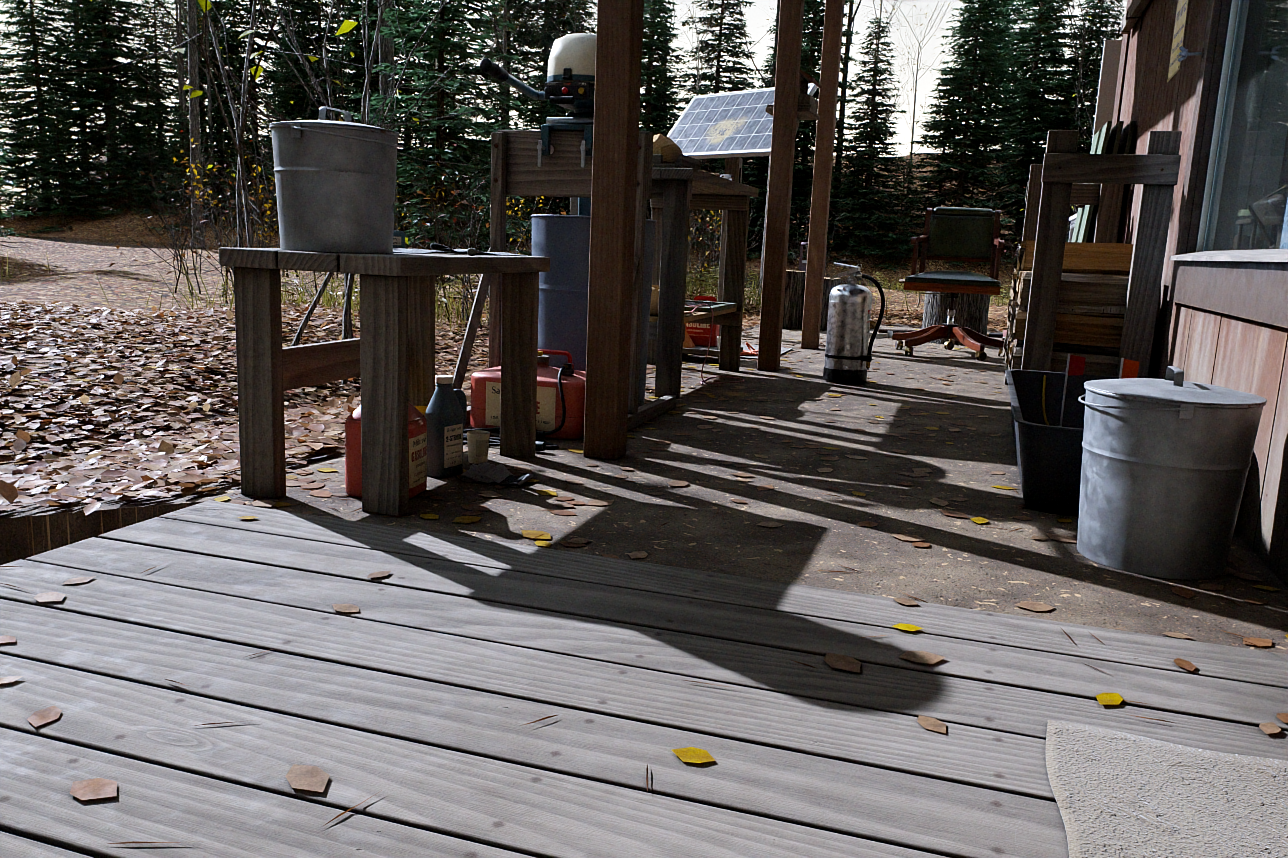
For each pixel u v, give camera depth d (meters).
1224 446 1.742
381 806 0.975
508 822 0.957
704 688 1.264
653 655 1.361
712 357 5.048
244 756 1.056
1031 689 1.312
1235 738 1.194
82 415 3.938
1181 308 2.958
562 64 2.912
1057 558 1.894
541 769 1.064
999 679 1.329
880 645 1.427
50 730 1.092
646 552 1.822
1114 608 1.634
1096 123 5.531
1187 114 3.175
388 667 1.285
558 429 2.752
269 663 1.283
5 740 1.066
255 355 2.022
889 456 2.778
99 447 3.598
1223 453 1.745
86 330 5.701
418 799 0.990
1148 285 3.151
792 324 7.011
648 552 1.822
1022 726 1.201
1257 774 1.099
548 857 0.910
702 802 1.012
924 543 1.944
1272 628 1.574
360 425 2.072
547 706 1.198
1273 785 1.077
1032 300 3.263
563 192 3.014
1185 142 3.160
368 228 1.996
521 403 2.532
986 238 5.737
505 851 0.911
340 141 1.928
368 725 1.133
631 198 2.491
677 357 3.605
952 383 4.430
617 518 2.037
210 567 1.633
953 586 1.708
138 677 1.228
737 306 4.473
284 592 1.536
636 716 1.182
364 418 1.967
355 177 1.956
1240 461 1.766
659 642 1.406
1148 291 3.154
